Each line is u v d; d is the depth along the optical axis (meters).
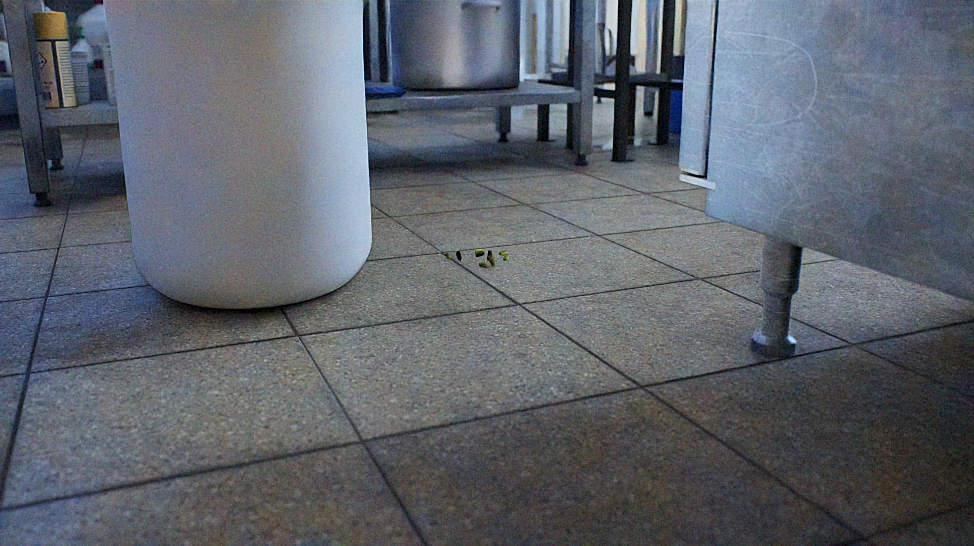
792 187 0.850
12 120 3.498
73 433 0.788
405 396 0.868
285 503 0.673
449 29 2.168
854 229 0.782
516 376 0.917
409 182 2.053
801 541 0.620
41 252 1.428
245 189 1.036
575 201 1.827
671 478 0.709
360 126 1.148
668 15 2.596
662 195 1.888
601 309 1.133
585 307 1.141
